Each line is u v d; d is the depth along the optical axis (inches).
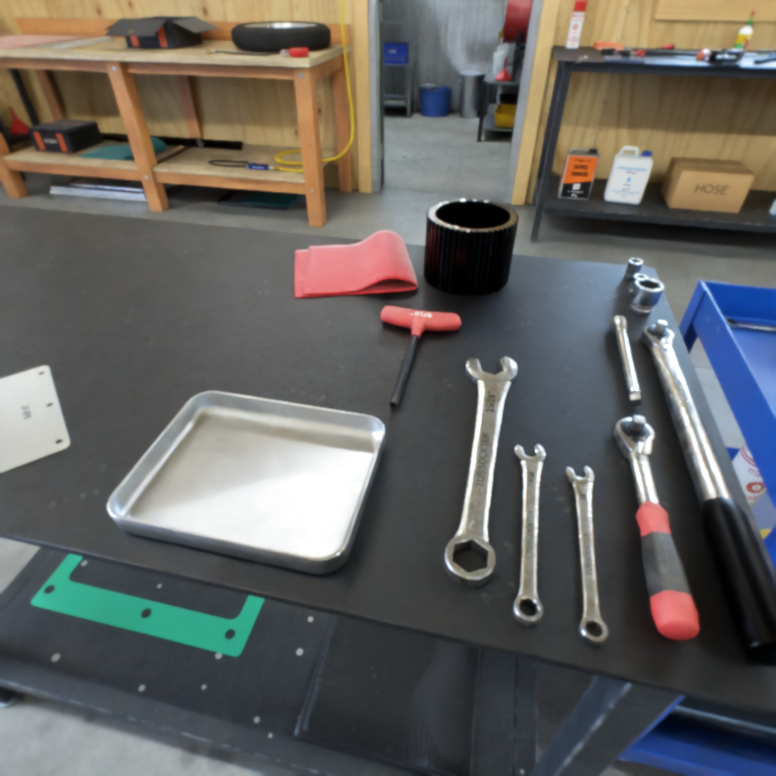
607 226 124.65
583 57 94.54
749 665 12.23
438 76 220.06
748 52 102.97
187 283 27.27
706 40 106.80
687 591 12.71
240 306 25.39
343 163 138.15
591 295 26.34
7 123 155.80
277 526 15.15
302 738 33.56
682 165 108.51
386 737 33.43
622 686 15.99
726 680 11.97
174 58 104.95
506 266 26.17
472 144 184.57
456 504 15.93
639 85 114.26
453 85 220.90
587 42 111.49
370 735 33.52
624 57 92.28
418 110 230.53
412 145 183.31
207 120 141.31
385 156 172.16
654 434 18.38
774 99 110.45
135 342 22.89
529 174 130.68
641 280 24.60
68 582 42.21
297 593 13.63
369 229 122.86
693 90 112.64
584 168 110.47
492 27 204.93
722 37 105.93
